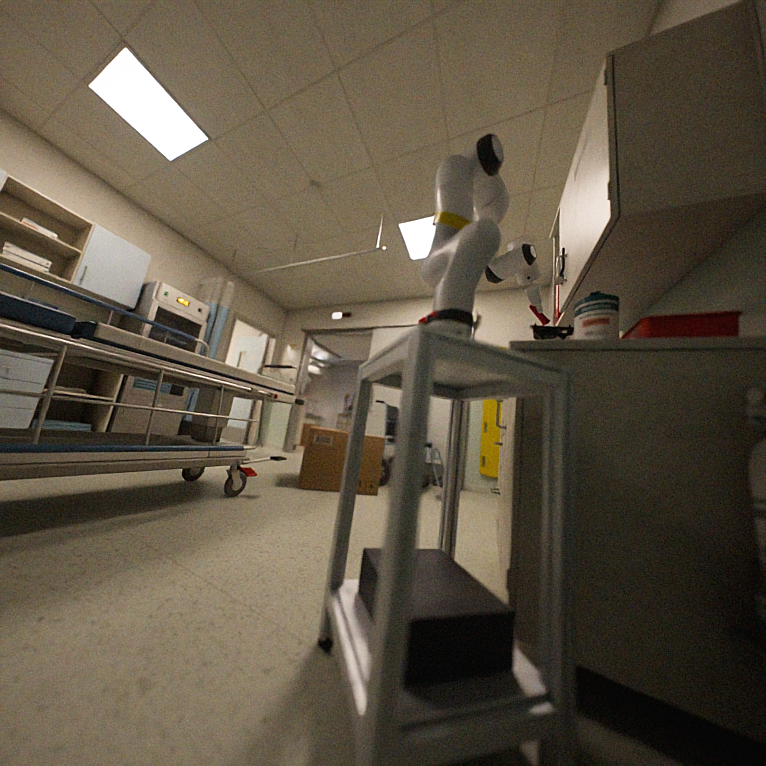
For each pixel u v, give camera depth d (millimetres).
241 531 1225
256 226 2998
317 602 817
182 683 522
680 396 620
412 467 420
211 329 3270
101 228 2429
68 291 1393
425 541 1435
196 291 3564
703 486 573
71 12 1504
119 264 2559
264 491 1925
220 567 923
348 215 2649
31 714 439
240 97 1790
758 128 669
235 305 4114
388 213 2553
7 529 961
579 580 621
